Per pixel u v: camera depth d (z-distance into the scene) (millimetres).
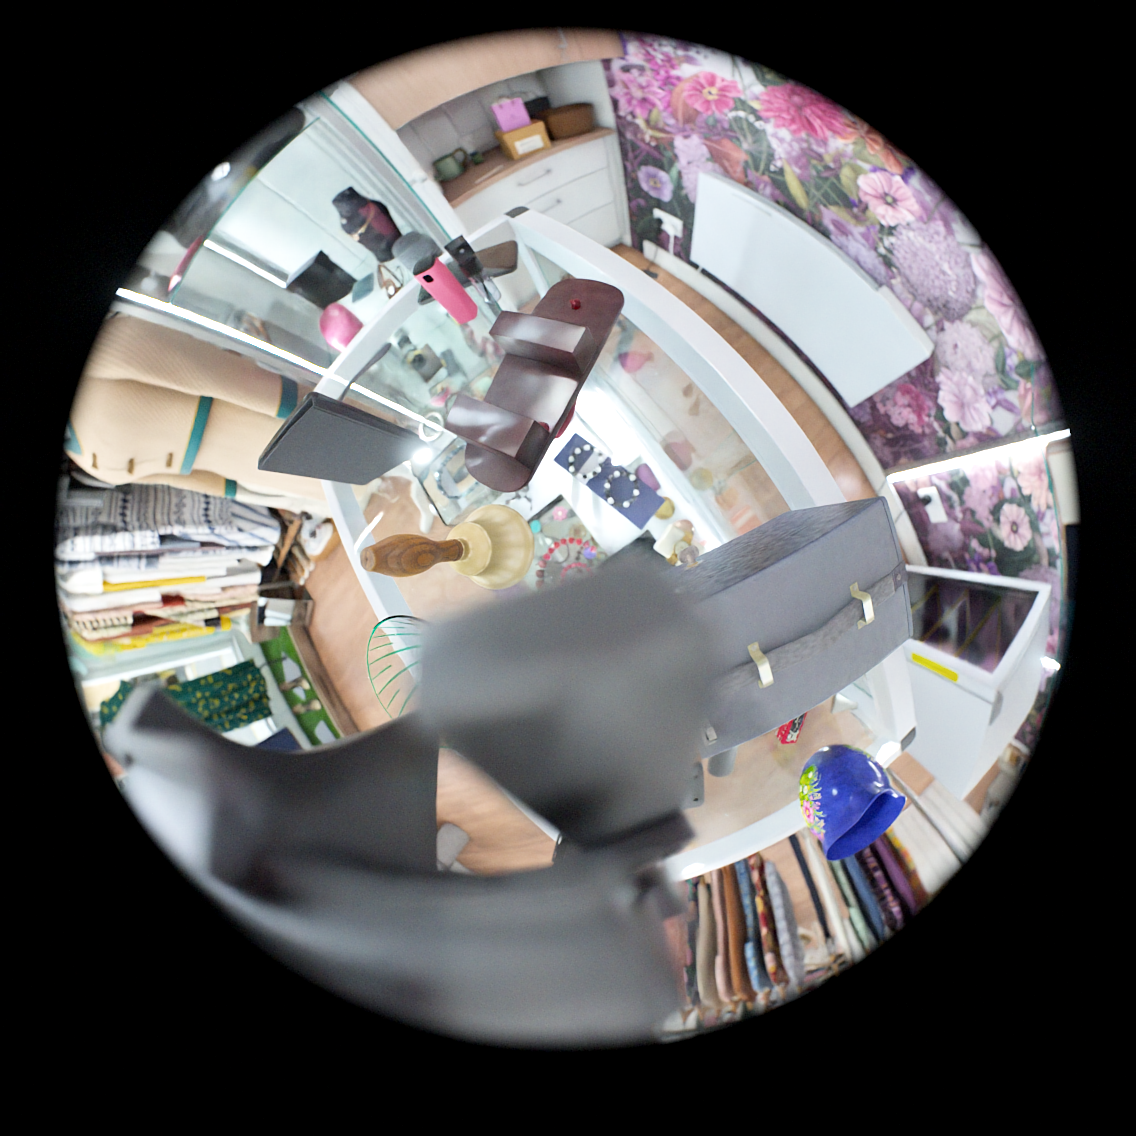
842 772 154
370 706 1490
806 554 115
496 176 496
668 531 480
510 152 441
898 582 100
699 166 413
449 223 532
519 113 283
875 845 303
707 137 276
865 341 473
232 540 744
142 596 351
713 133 249
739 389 236
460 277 292
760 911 365
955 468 413
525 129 351
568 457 521
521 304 1220
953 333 196
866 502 114
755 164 283
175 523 470
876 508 104
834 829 113
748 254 591
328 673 1583
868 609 98
